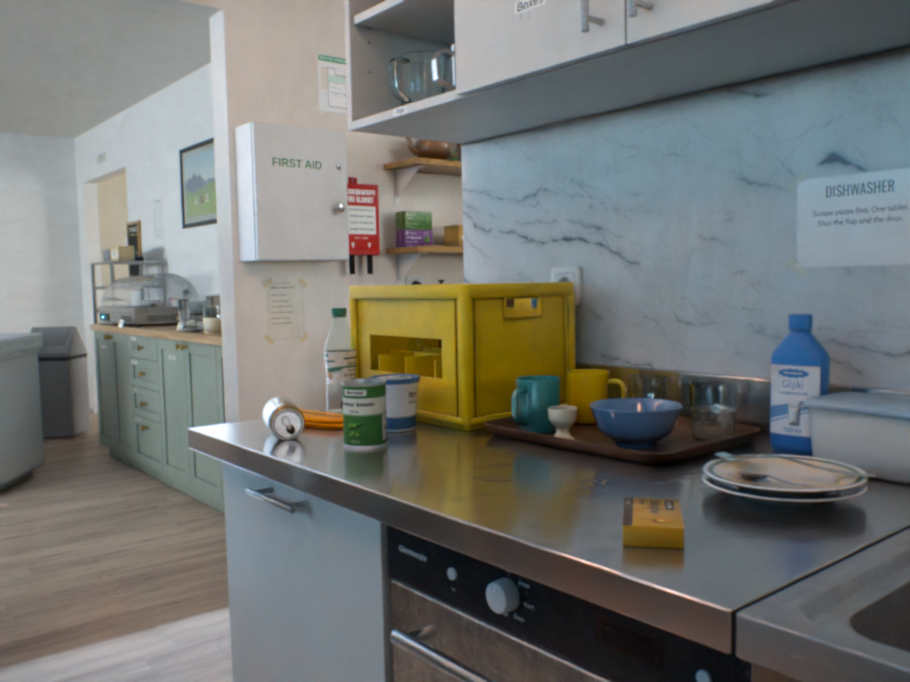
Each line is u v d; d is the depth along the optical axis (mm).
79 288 7519
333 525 1324
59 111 6281
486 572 1038
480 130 1835
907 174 1215
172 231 5679
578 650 921
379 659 1242
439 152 3183
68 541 3697
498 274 1934
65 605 2946
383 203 3248
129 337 4887
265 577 1536
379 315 1716
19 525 3959
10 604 2961
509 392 1580
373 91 1823
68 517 4086
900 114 1218
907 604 770
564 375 1674
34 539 3733
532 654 987
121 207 7719
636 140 1599
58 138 7343
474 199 1984
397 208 3291
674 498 1029
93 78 5318
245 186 2803
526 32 1336
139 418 4838
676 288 1550
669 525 845
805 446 1250
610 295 1675
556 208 1776
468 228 2008
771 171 1385
